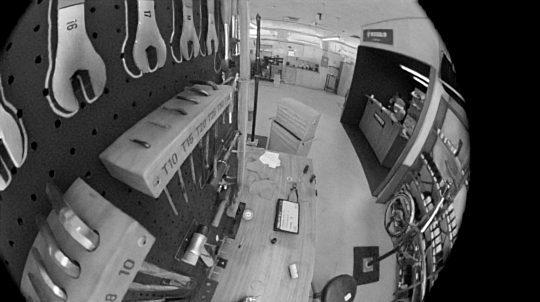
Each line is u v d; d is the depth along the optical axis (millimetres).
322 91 6188
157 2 99
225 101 200
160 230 210
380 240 1191
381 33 1172
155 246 199
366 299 633
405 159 1150
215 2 201
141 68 110
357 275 964
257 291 605
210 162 370
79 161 83
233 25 258
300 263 699
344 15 1771
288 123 2020
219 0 187
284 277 649
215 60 277
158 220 203
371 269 924
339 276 720
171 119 136
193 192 310
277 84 6040
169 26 136
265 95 5211
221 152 446
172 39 148
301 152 2010
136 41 93
